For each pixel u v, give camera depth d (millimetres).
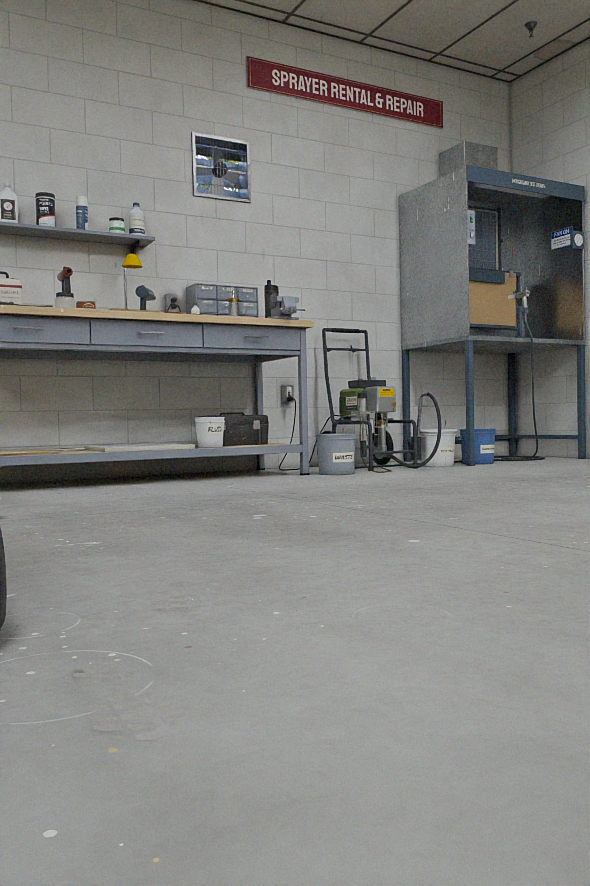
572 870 544
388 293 5458
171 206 4667
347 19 4987
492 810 629
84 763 732
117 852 579
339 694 900
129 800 658
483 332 5670
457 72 5734
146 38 4577
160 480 4232
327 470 4368
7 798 666
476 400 5870
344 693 903
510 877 538
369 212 5369
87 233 4230
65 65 4351
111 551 1933
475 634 1135
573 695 881
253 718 833
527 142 5842
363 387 4852
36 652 1091
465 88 5774
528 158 5839
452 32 5185
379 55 5391
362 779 688
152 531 2270
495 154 5547
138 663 1031
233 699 891
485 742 760
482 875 541
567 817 616
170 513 2705
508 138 5991
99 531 2293
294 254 5085
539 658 1017
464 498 2992
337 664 1010
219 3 4762
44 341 3677
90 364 4443
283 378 5058
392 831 600
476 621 1206
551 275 5619
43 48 4292
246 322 4153
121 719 838
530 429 5909
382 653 1053
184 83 4696
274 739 778
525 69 5764
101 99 4453
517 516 2433
